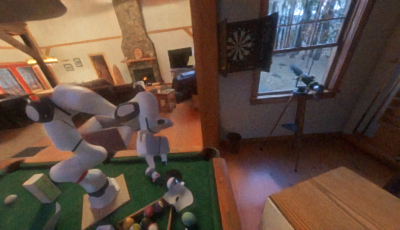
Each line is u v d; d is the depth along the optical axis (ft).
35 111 1.717
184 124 10.531
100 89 11.267
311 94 6.082
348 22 5.157
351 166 5.588
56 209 2.560
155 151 1.502
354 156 6.018
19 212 2.837
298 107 5.532
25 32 10.581
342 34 5.384
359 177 2.616
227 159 6.723
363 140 6.045
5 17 1.273
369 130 5.957
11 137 12.040
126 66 24.151
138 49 21.513
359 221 2.014
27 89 21.198
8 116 13.263
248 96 6.363
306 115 6.758
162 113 13.050
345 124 6.936
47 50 23.141
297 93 4.908
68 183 3.395
